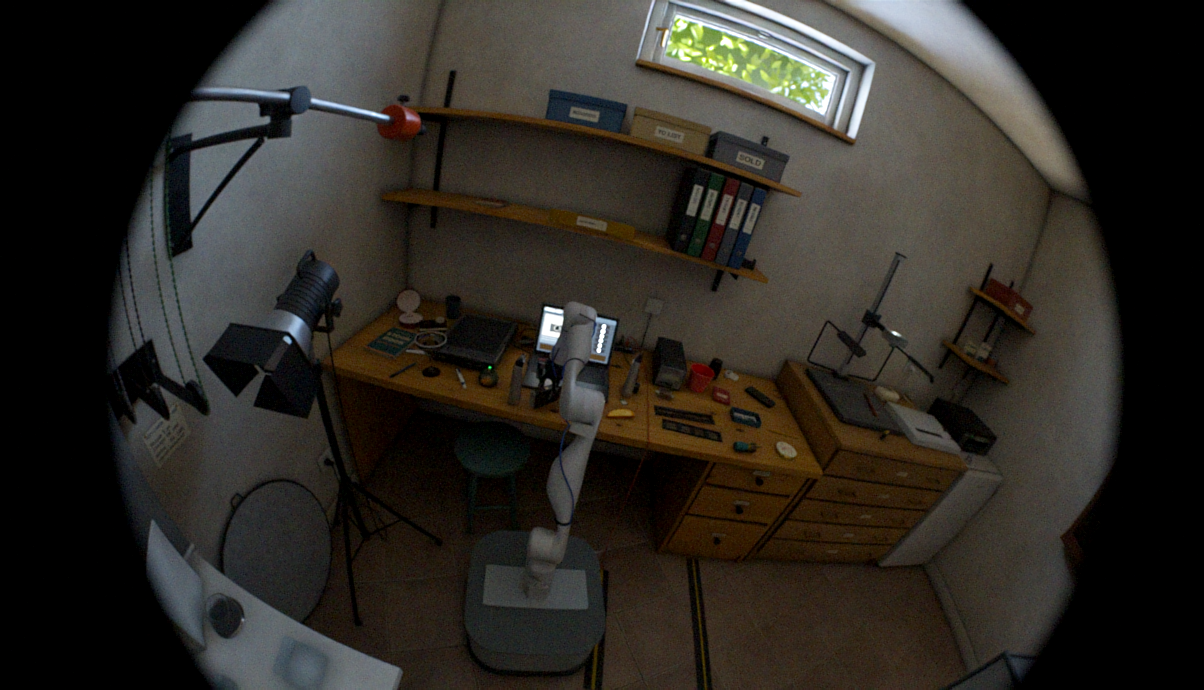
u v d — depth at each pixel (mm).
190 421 575
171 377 498
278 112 339
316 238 979
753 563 1758
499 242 1615
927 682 1135
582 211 1533
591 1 1054
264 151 620
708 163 1173
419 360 1336
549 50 1174
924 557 1778
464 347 1384
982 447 1537
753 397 1708
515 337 1656
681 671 1226
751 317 1750
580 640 1024
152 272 380
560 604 1108
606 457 2207
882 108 1168
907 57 1001
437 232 1591
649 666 1227
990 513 1481
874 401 1630
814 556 1719
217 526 666
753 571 1714
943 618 1495
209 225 528
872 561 1820
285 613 853
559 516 955
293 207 823
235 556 704
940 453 1414
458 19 1075
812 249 1553
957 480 1428
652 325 1800
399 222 1486
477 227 1579
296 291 650
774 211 1481
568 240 1603
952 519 1574
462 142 1378
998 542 1351
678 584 1584
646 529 1823
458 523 1584
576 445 967
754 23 1122
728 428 1446
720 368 1718
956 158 1208
